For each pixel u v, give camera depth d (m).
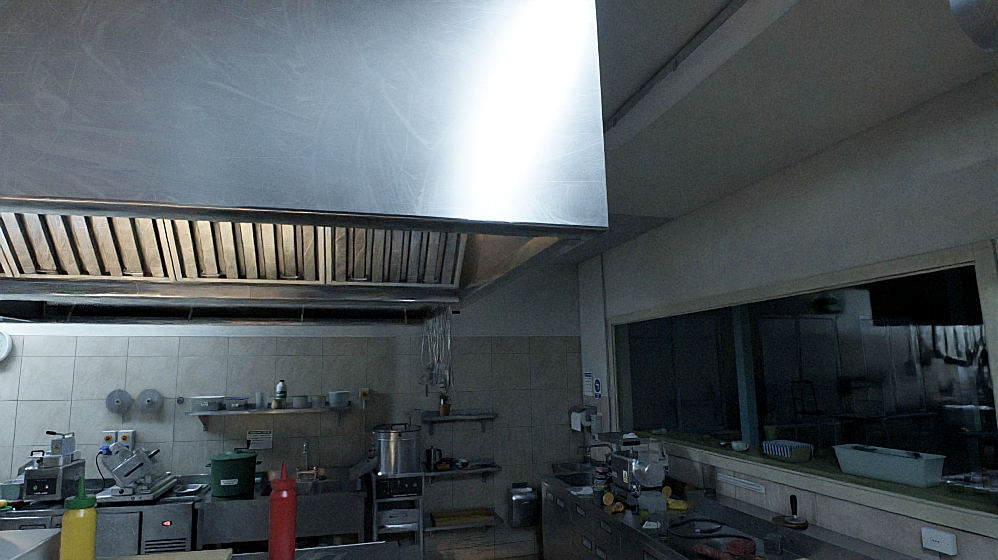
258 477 4.461
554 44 1.000
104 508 3.556
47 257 1.602
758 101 2.139
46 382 4.150
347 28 0.891
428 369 2.742
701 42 1.654
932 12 1.559
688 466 3.663
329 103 0.862
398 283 1.945
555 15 1.012
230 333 4.609
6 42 0.740
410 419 4.766
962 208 1.990
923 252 2.139
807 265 2.730
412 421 4.913
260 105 0.830
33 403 4.101
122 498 3.642
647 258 4.285
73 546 0.924
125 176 0.759
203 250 1.704
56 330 4.235
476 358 5.175
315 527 3.936
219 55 0.824
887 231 2.299
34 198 0.721
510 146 0.940
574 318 5.538
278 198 0.816
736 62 1.853
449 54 0.936
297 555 1.139
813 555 2.423
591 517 3.634
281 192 0.818
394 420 4.870
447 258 1.925
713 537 2.832
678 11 1.575
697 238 3.651
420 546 4.196
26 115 0.734
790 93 2.072
